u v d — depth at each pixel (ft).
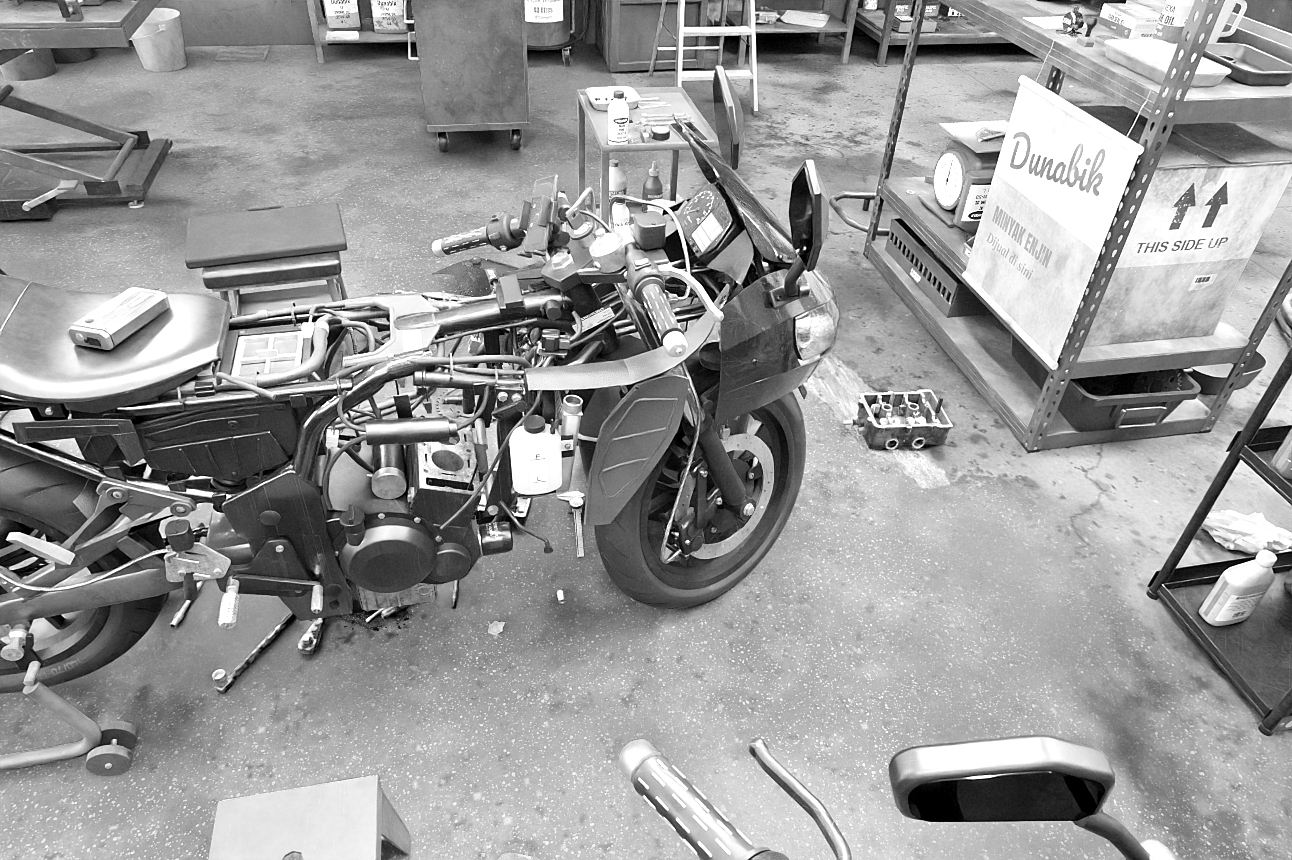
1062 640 6.679
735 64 17.483
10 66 14.903
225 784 5.519
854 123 15.175
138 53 15.579
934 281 10.480
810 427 8.570
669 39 16.666
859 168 13.640
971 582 7.096
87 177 11.369
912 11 18.670
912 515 7.671
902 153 14.197
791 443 6.636
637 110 9.316
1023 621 6.806
